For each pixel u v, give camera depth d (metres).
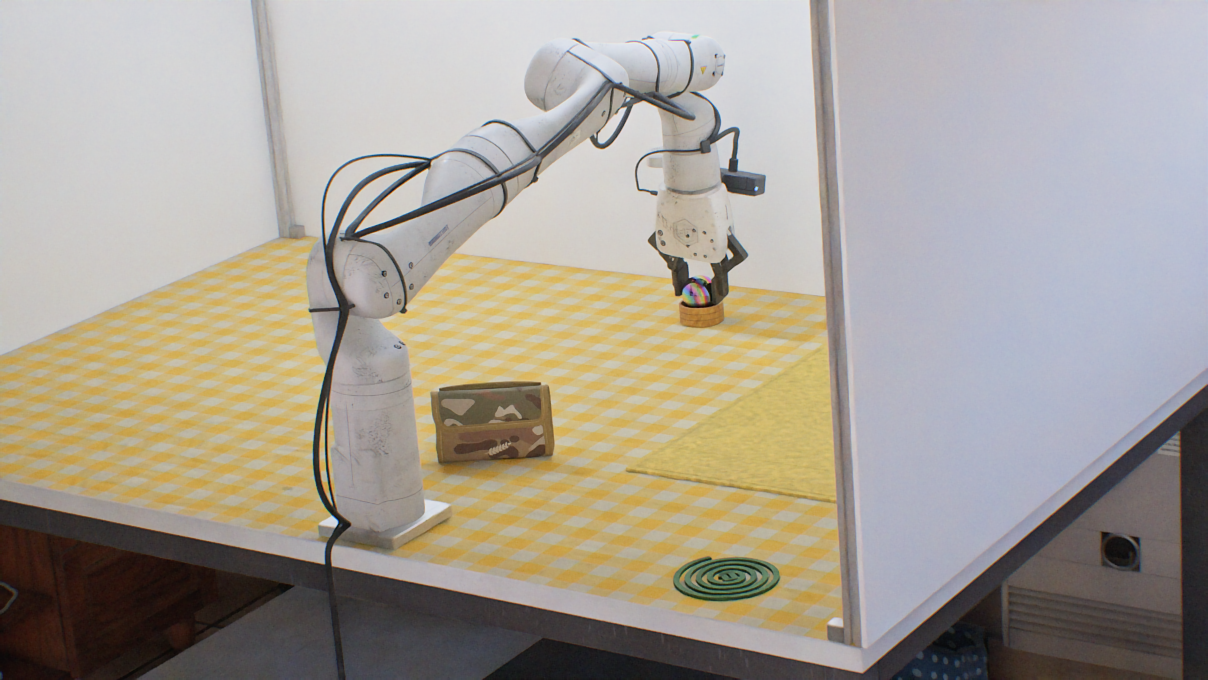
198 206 4.085
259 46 4.148
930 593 2.758
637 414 3.344
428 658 4.059
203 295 3.979
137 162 3.964
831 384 2.579
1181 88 3.164
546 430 3.214
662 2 3.734
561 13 3.835
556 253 3.975
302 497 3.166
